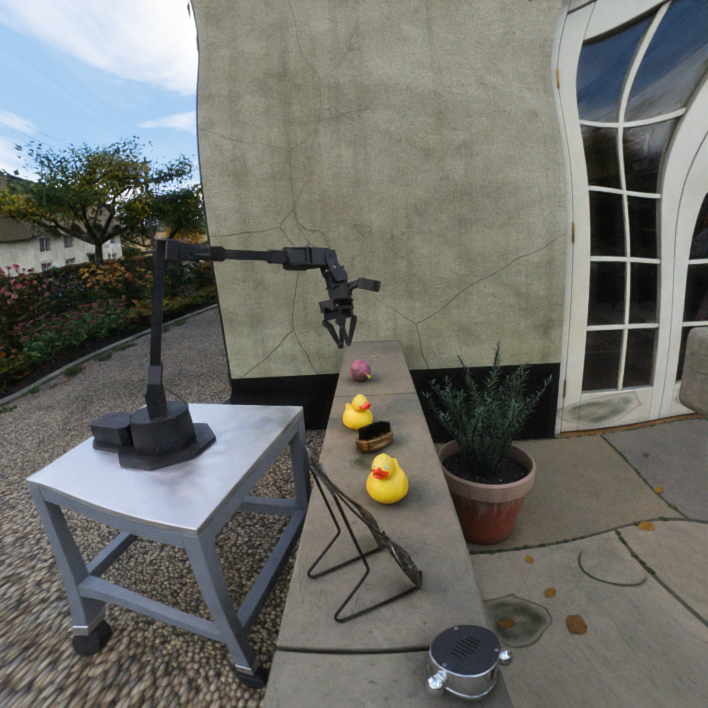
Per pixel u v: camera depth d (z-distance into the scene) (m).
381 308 1.819
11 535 1.228
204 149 1.674
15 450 1.853
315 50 1.538
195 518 0.610
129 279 5.767
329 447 0.875
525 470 1.303
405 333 1.845
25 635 0.909
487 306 1.795
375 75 1.563
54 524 0.721
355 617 0.455
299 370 1.919
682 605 0.955
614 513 1.310
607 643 0.854
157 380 0.786
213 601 0.630
